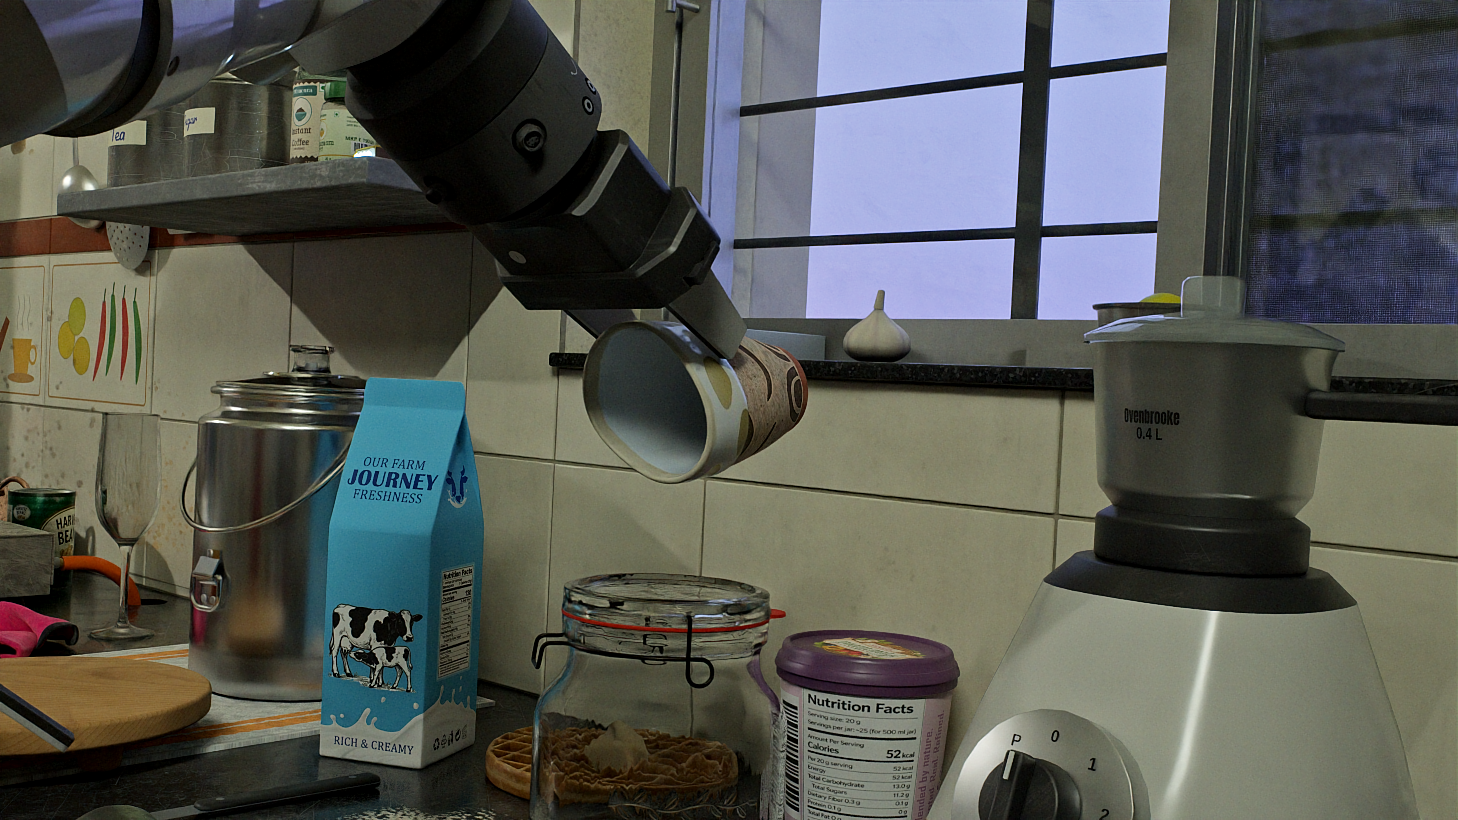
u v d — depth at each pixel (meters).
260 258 1.545
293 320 1.497
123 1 0.358
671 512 1.123
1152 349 0.626
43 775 0.922
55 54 0.335
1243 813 0.562
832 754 0.859
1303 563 0.635
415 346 1.353
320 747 1.006
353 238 1.426
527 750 0.986
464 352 1.302
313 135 1.267
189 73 0.403
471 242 1.300
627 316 0.753
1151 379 0.628
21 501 1.654
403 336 1.366
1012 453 0.918
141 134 1.401
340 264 1.440
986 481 0.931
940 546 0.954
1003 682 0.648
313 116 1.267
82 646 1.347
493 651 1.267
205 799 0.868
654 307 0.660
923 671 0.858
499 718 1.144
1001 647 0.922
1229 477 0.617
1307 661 0.595
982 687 0.931
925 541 0.963
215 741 1.019
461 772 0.984
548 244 0.656
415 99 0.576
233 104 1.308
